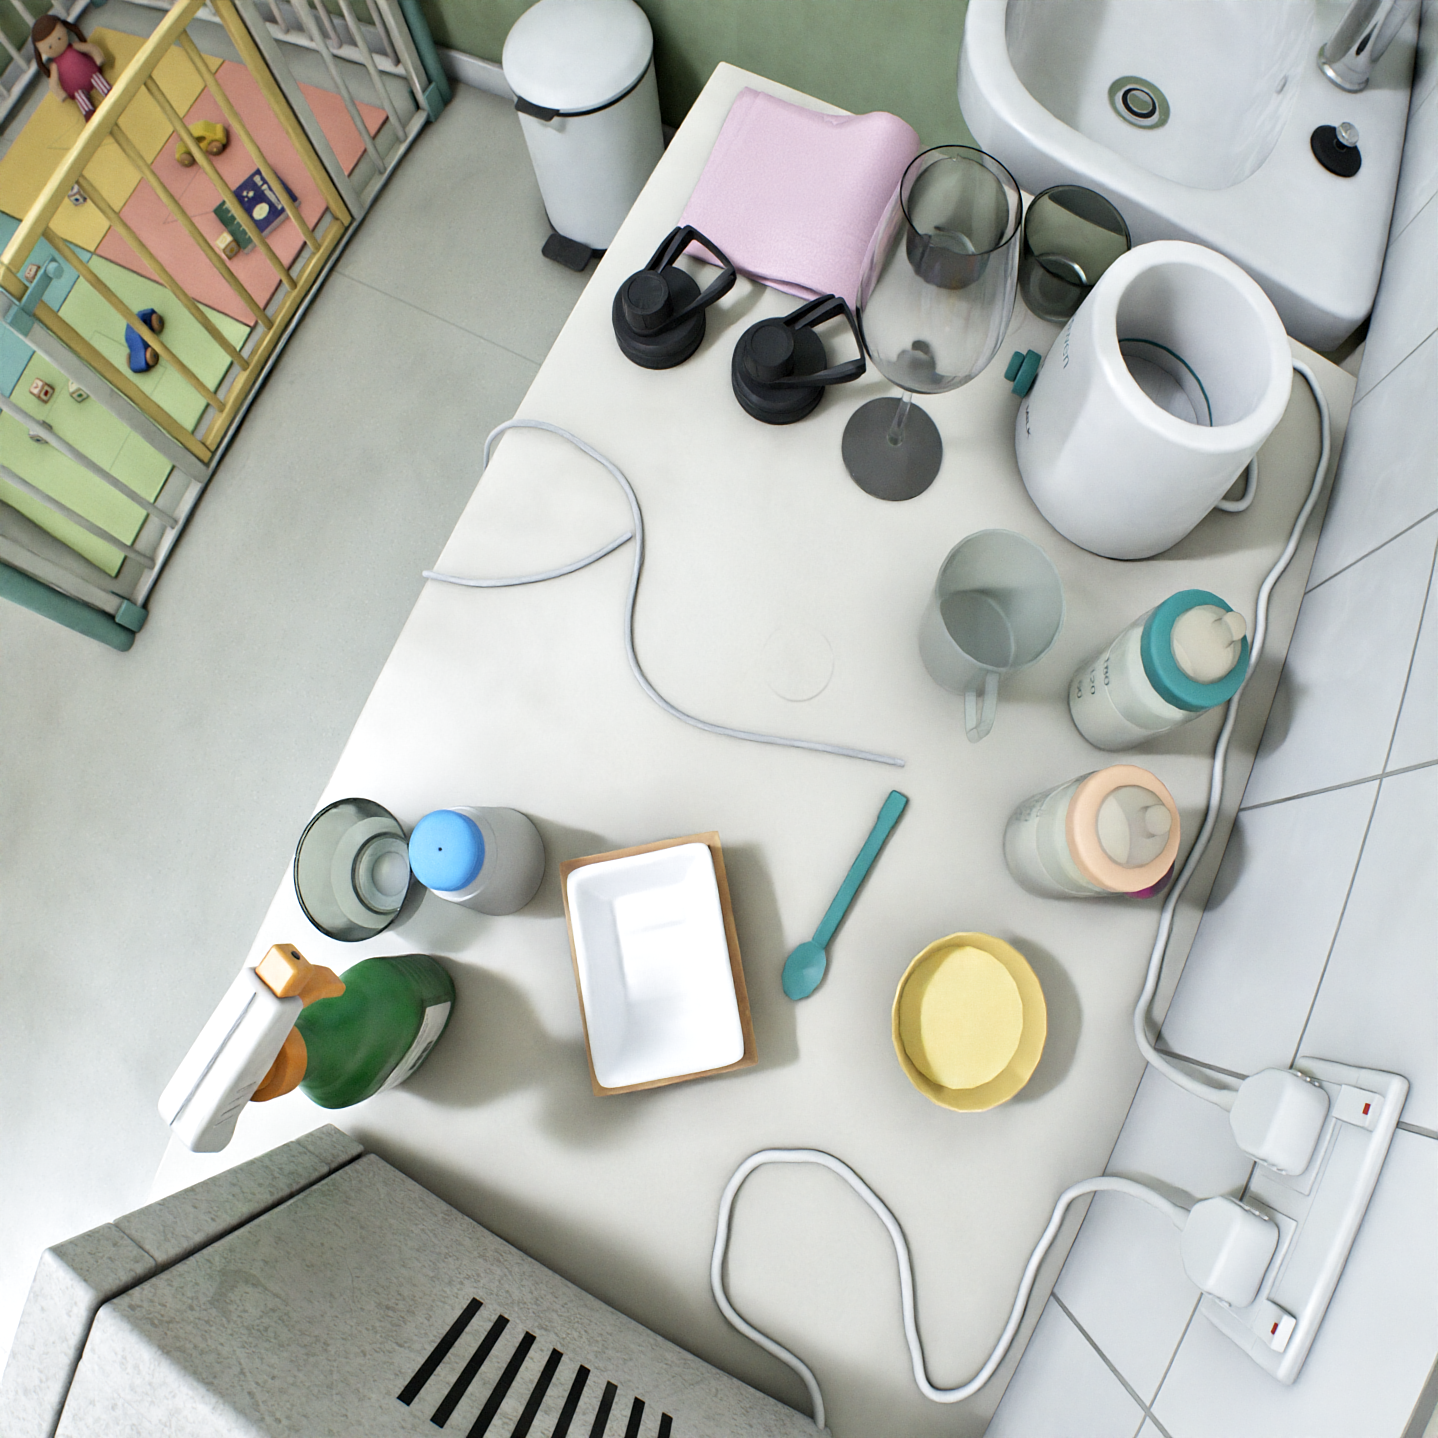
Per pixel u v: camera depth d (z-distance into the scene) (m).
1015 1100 0.527
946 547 0.586
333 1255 0.395
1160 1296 0.397
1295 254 0.605
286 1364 0.306
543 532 0.598
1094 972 0.537
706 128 0.649
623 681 0.579
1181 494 0.490
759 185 0.630
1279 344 0.459
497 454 0.609
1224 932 0.502
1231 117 0.775
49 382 1.653
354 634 1.539
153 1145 1.402
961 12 1.107
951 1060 0.512
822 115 0.639
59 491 1.607
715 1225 0.521
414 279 1.655
